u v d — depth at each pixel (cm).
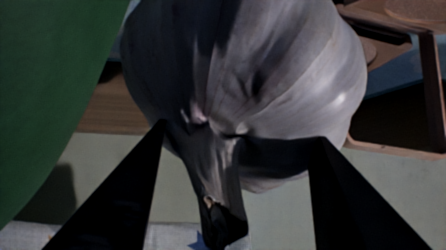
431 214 65.1
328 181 18.3
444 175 65.9
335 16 19.0
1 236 50.5
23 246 50.8
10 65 27.9
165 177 61.5
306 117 18.6
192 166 17.4
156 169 17.1
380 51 46.2
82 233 15.2
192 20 18.1
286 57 18.0
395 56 46.9
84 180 60.3
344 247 17.2
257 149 19.0
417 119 46.6
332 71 18.6
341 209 17.5
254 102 18.2
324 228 18.4
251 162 19.2
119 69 58.8
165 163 61.7
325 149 18.6
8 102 28.6
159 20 18.7
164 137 19.6
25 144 30.3
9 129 29.3
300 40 18.0
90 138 60.9
